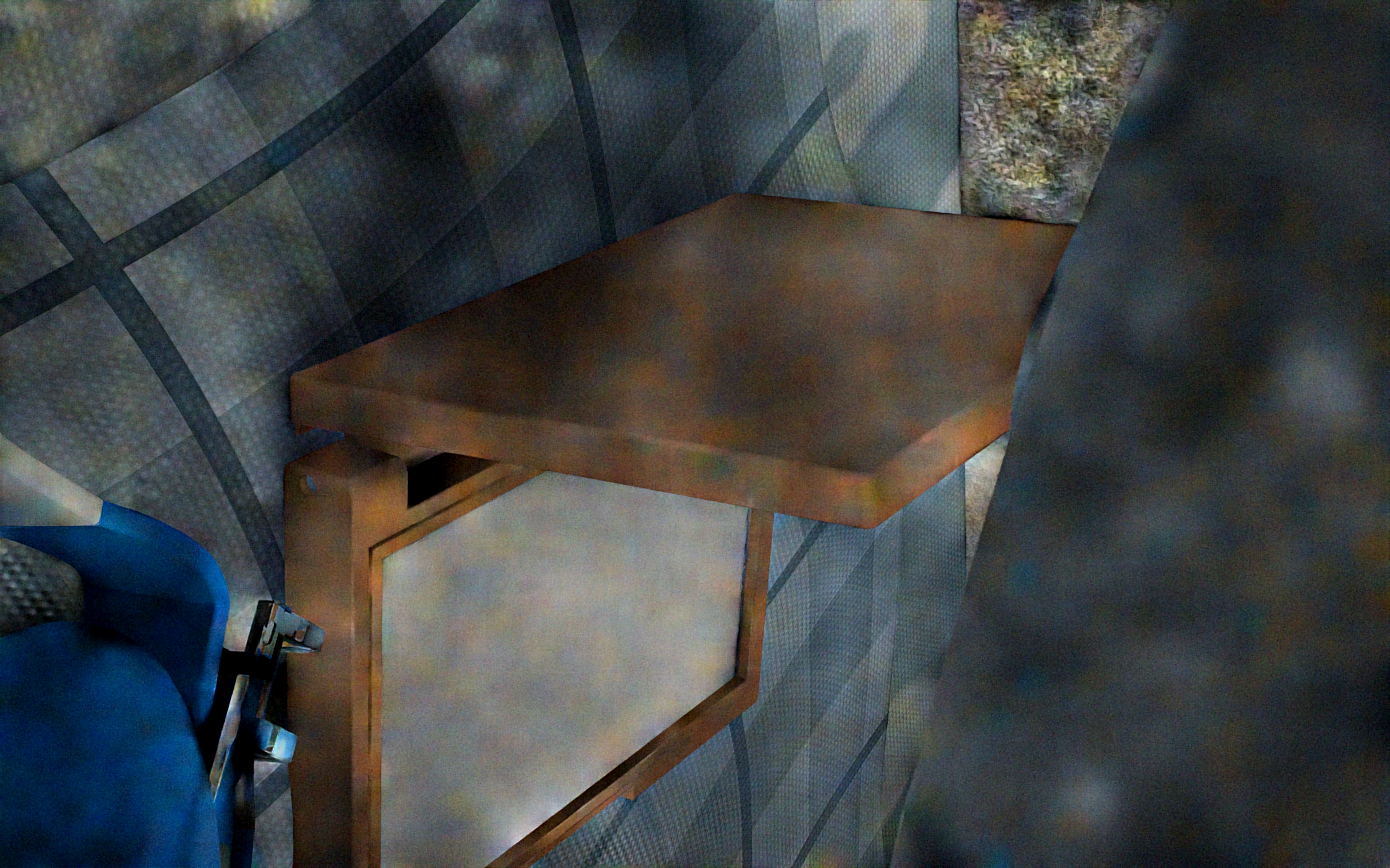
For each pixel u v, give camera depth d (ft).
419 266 0.673
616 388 0.600
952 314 0.657
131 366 0.571
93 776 0.451
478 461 0.683
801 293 0.686
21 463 0.425
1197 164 0.170
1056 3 1.184
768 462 0.541
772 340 0.638
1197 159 0.170
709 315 0.666
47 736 0.460
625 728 0.812
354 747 0.655
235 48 0.577
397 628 0.662
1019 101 1.236
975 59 1.235
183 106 0.562
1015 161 1.262
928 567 1.151
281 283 0.616
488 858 0.748
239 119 0.582
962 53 1.237
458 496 0.668
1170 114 0.183
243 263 0.599
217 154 0.578
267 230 0.604
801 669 1.029
